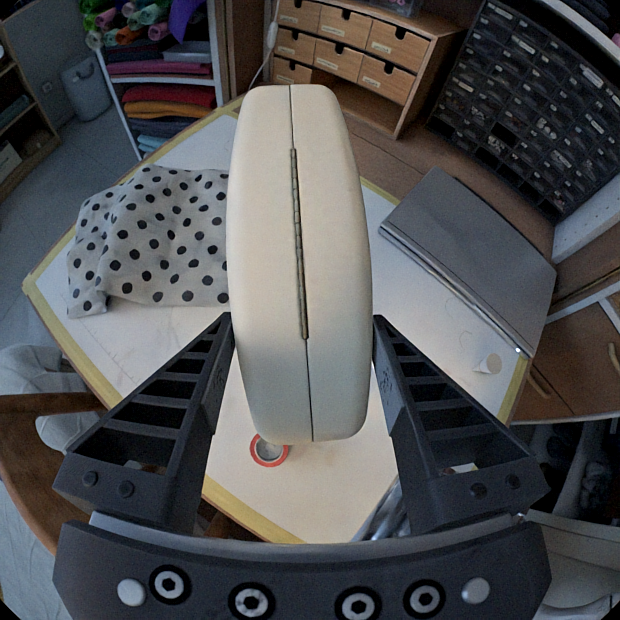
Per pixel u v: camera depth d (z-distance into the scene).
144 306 0.357
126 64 0.474
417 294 0.407
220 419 0.323
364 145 0.508
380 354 0.106
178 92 0.584
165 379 0.084
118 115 1.537
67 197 1.265
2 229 1.148
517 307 0.396
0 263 1.079
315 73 0.500
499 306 0.392
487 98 0.448
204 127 0.484
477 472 0.058
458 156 0.542
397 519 0.293
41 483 0.198
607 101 0.236
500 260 0.424
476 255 0.418
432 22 0.343
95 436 0.063
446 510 0.051
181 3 0.307
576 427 1.029
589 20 0.128
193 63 0.471
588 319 0.411
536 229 0.503
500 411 0.360
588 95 0.281
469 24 0.382
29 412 0.252
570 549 0.483
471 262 0.412
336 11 0.340
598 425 0.814
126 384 0.320
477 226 0.442
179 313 0.360
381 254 0.423
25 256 1.116
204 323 0.359
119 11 0.336
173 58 0.483
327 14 0.352
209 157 0.456
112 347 0.333
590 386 0.488
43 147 1.288
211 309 0.366
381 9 0.328
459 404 0.079
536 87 0.326
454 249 0.416
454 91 0.445
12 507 0.384
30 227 1.176
